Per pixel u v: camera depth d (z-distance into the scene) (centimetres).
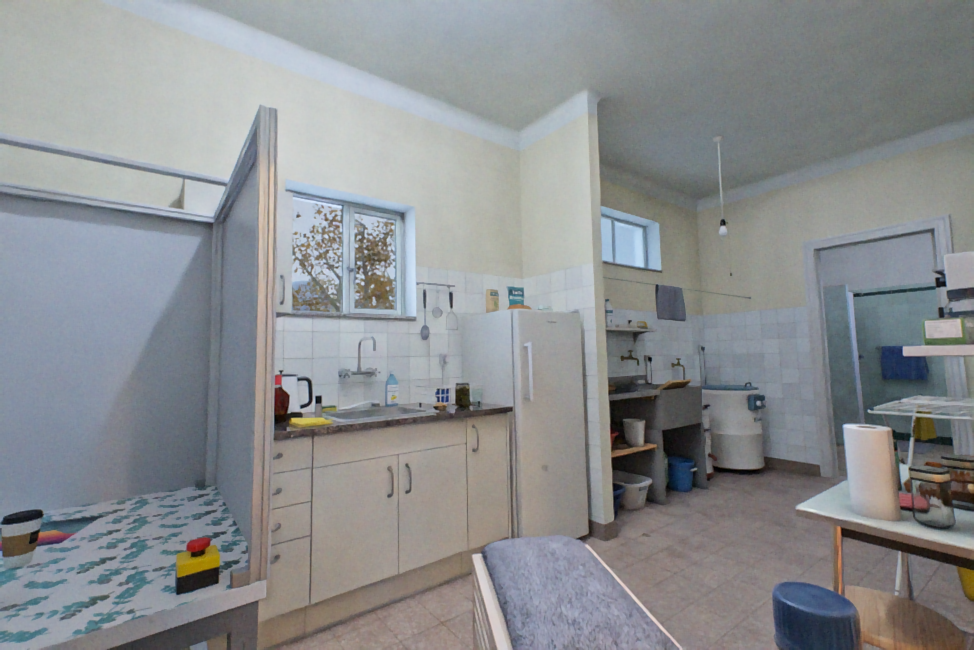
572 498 275.2
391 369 278.2
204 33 231.2
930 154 371.0
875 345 606.8
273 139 97.5
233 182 130.8
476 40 252.6
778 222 456.0
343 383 259.7
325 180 262.4
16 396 136.4
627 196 443.4
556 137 326.3
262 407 92.8
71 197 145.3
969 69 294.5
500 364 271.2
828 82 301.9
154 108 216.0
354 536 200.5
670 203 490.7
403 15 233.7
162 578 92.5
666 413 353.3
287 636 187.6
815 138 379.6
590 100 305.9
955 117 354.0
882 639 113.9
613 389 324.0
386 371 276.1
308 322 250.4
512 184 351.6
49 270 142.6
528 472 255.5
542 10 232.2
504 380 267.7
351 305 282.5
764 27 249.3
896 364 582.3
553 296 323.4
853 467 115.2
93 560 102.4
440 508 227.5
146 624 79.1
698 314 508.9
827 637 20.0
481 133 336.5
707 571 240.5
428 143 307.4
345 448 200.9
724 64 279.3
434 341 298.2
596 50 263.1
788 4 233.9
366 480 205.6
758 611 203.6
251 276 116.9
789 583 22.9
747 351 475.3
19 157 187.7
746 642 182.4
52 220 144.0
